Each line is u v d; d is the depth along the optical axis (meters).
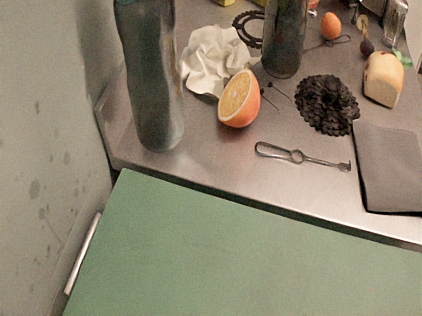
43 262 0.351
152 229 0.389
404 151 0.460
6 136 0.266
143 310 0.333
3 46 0.242
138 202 0.411
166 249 0.374
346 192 0.431
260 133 0.496
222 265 0.362
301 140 0.486
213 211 0.401
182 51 0.620
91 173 0.444
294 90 0.551
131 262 0.365
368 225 0.400
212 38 0.552
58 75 0.334
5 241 0.280
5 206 0.276
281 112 0.521
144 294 0.344
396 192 0.403
